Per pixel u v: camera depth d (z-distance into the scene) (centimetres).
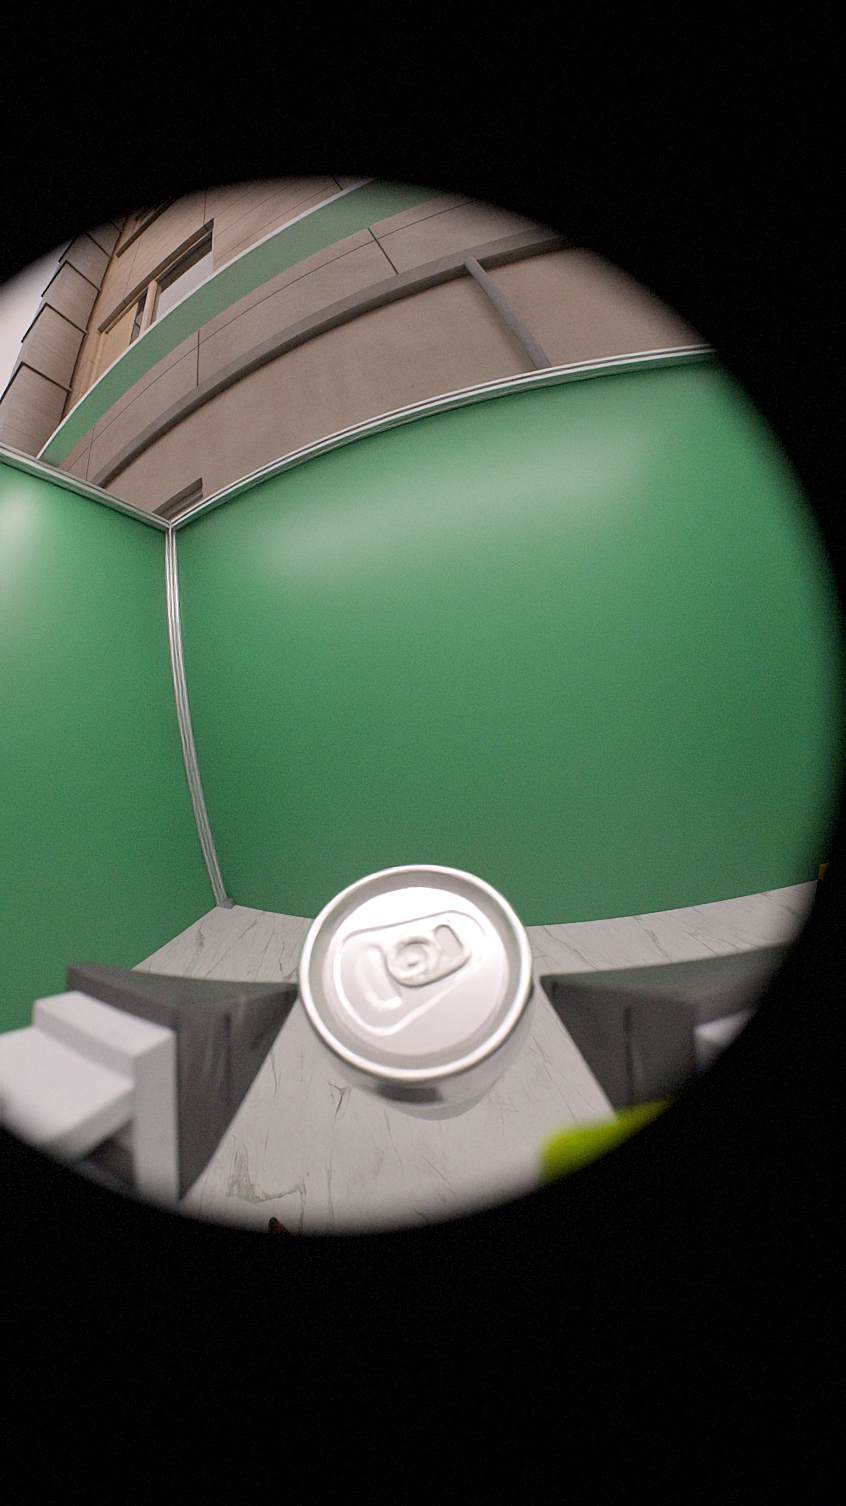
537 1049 19.3
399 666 44.5
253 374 86.4
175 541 61.5
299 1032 27.6
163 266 125.2
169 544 60.2
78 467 140.8
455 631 41.2
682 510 26.5
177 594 61.2
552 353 49.2
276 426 82.9
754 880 23.1
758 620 23.2
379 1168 12.6
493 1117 14.6
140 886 44.9
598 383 28.6
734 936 19.7
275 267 18.3
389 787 45.7
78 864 36.6
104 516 47.2
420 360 63.4
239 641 55.4
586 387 29.5
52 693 37.9
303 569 49.9
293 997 7.1
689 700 28.3
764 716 23.4
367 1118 16.9
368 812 47.1
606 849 33.1
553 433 32.8
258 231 85.0
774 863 21.8
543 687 36.8
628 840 31.9
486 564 38.9
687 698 28.4
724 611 25.4
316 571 49.0
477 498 38.5
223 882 60.0
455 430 38.6
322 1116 17.5
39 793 34.0
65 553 40.4
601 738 33.7
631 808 31.8
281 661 52.1
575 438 31.6
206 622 58.5
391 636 44.8
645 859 30.7
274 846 54.3
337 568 47.6
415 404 38.8
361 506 45.5
